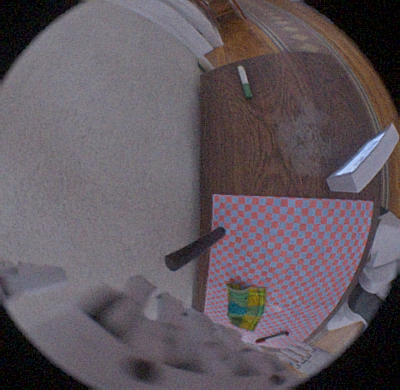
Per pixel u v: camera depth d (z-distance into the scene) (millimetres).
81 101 107
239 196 256
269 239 214
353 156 89
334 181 111
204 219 313
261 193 227
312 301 120
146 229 228
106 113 147
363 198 79
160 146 247
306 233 165
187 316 50
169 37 202
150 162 231
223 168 277
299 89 143
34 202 72
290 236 186
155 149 238
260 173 227
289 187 191
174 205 288
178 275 303
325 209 142
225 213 277
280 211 202
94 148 143
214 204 294
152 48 175
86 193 139
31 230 64
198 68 345
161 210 258
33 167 68
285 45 324
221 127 274
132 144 196
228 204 272
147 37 148
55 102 72
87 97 113
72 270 106
